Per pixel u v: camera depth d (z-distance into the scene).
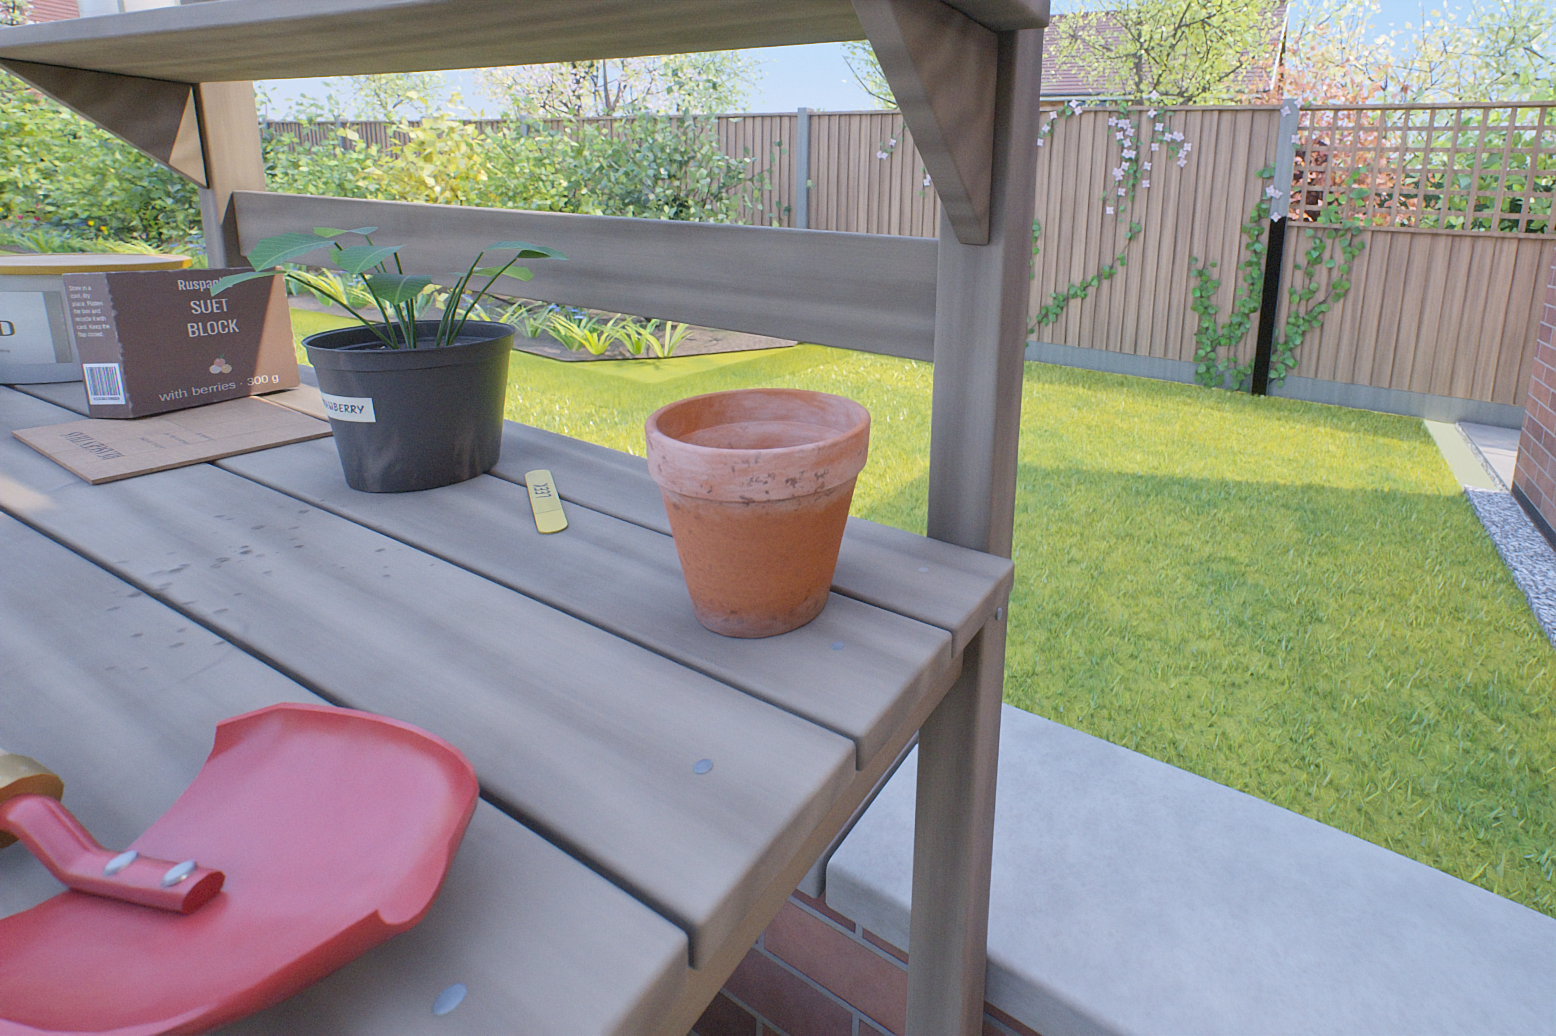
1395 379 4.218
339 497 0.477
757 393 0.407
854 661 0.331
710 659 0.327
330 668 0.313
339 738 0.245
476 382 0.500
